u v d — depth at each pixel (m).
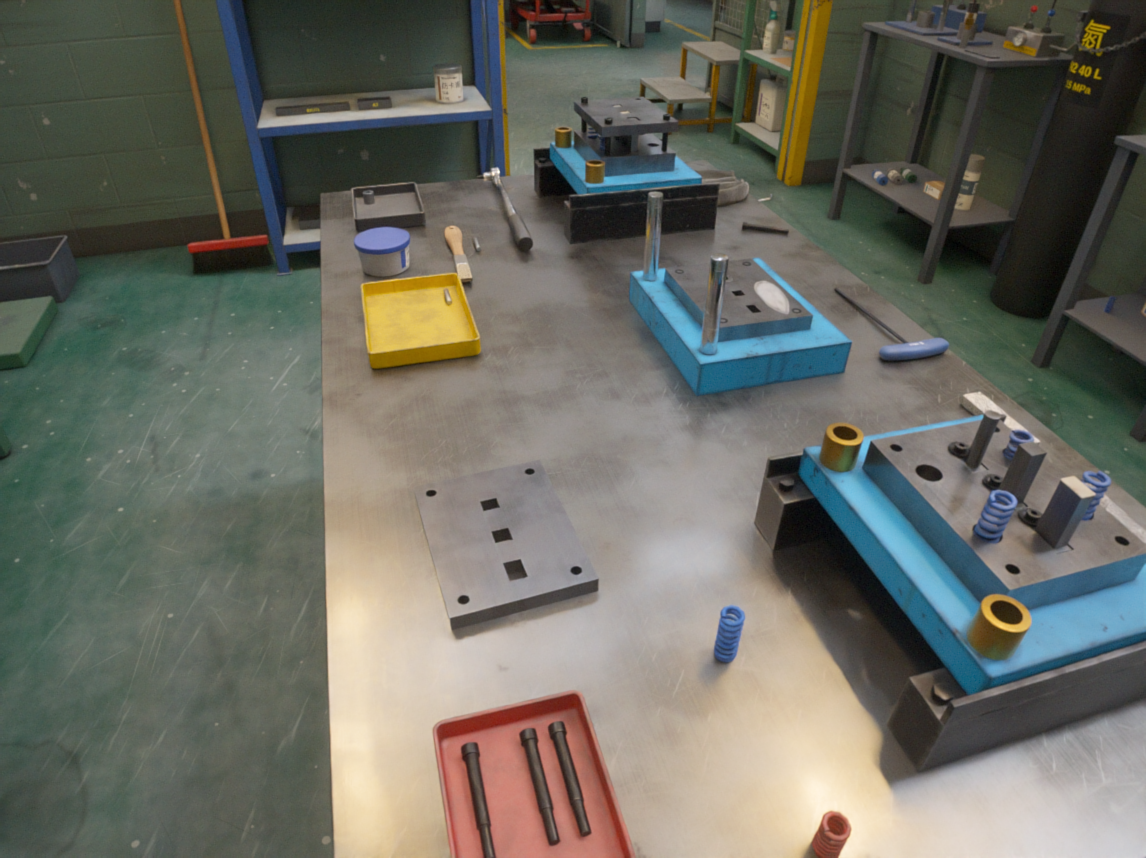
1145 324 2.184
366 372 0.933
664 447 0.818
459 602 0.634
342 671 0.589
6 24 2.494
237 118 2.875
